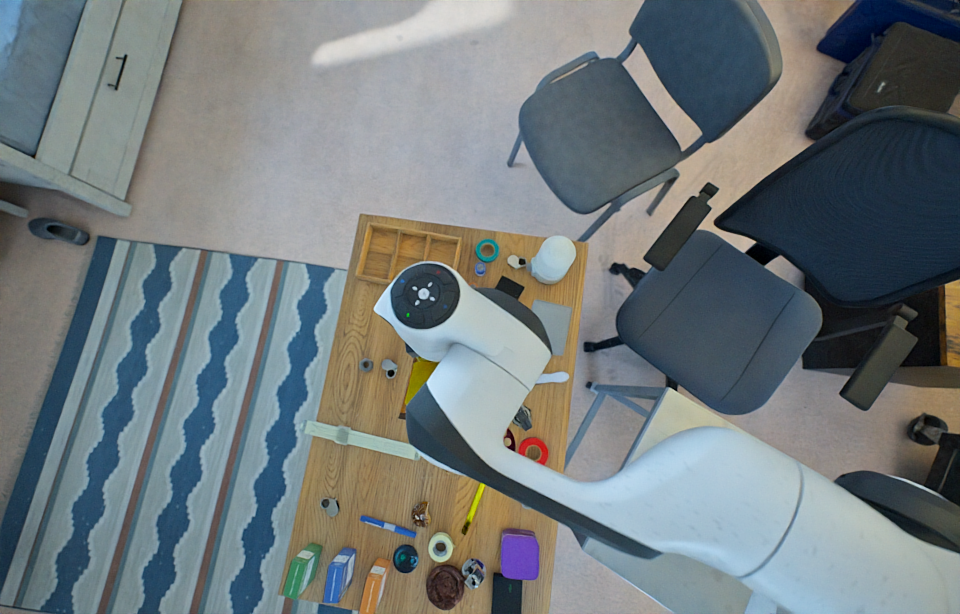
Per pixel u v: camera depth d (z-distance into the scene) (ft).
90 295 6.486
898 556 1.018
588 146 4.799
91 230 6.690
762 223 3.903
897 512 1.211
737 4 3.756
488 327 1.350
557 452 3.381
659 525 1.144
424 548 3.320
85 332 6.389
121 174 6.497
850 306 3.894
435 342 1.393
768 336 4.319
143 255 6.548
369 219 3.821
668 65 4.564
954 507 1.243
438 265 1.356
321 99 6.854
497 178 6.440
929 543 1.174
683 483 1.143
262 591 5.623
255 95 6.937
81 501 5.966
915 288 3.372
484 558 3.282
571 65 4.883
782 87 6.410
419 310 1.304
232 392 6.101
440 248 3.710
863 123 2.781
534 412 3.444
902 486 1.287
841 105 5.624
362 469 3.449
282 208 6.567
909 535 1.191
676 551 1.171
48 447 6.124
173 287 6.430
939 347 3.939
